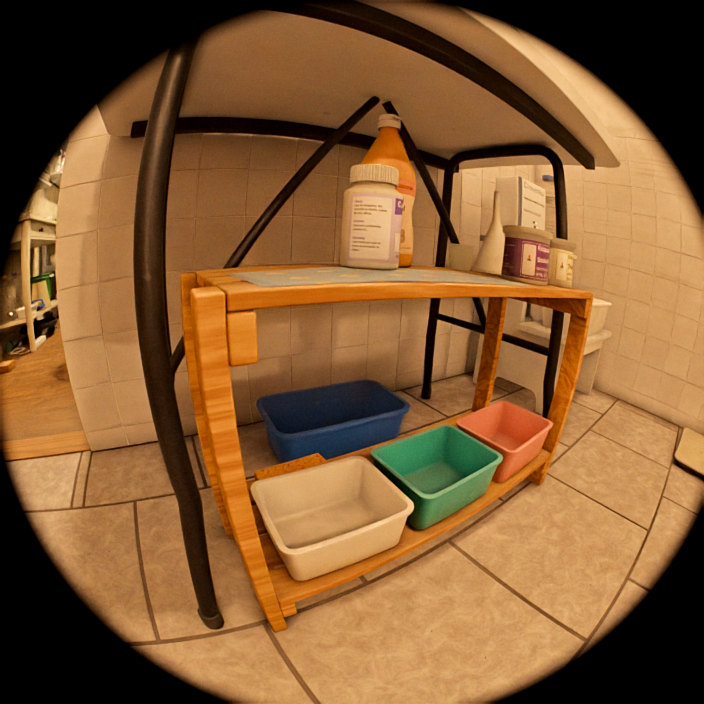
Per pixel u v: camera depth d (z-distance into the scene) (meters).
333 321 0.840
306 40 0.232
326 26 0.204
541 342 0.865
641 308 0.870
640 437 0.724
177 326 0.633
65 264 0.442
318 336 0.831
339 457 0.553
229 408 0.192
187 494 0.253
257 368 0.767
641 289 0.856
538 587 0.350
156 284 0.207
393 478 0.415
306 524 0.395
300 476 0.397
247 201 0.629
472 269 0.563
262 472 0.454
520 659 0.236
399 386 1.035
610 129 0.740
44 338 1.361
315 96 0.407
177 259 0.589
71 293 0.469
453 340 1.111
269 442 0.702
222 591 0.343
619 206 0.847
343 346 0.882
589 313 0.470
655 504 0.451
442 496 0.378
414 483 0.488
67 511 0.380
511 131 0.466
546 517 0.496
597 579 0.330
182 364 0.662
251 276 0.249
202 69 0.259
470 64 0.242
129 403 0.610
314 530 0.386
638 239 0.818
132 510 0.448
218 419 0.190
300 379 0.840
